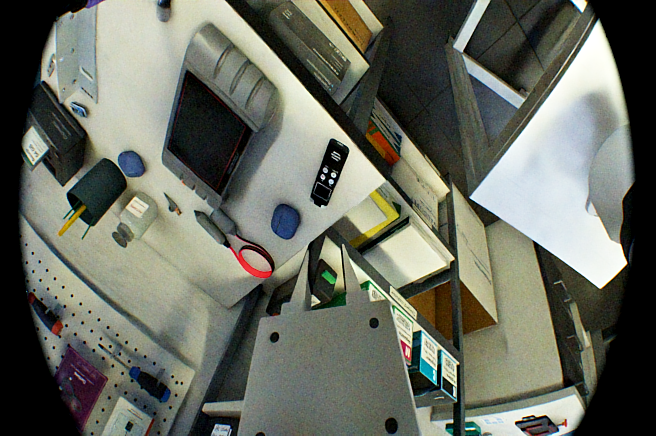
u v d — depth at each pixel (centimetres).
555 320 92.6
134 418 50.2
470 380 108.2
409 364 65.0
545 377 85.0
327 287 65.0
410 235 97.1
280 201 45.6
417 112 122.7
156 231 64.2
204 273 68.5
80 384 45.2
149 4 32.2
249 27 30.9
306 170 40.3
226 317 76.6
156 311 65.6
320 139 36.7
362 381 14.2
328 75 61.7
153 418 54.7
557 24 86.8
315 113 34.7
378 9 104.2
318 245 60.0
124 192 59.0
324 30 66.9
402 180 113.9
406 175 118.1
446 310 135.9
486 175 45.9
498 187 46.1
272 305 75.8
